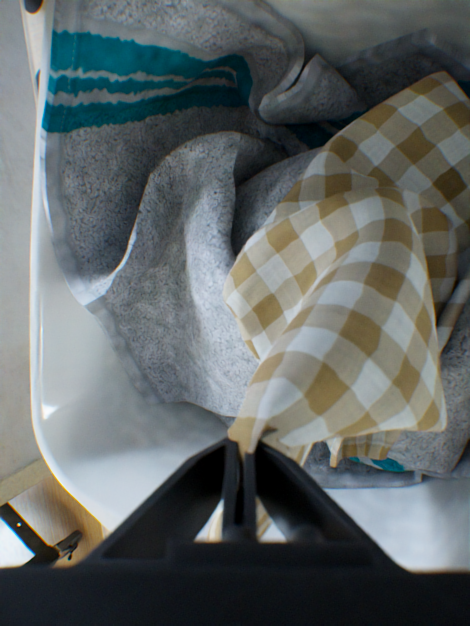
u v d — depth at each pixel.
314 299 0.146
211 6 0.205
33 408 0.276
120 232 0.269
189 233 0.240
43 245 0.245
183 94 0.268
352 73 0.253
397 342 0.139
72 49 0.190
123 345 0.301
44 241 0.245
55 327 0.266
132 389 0.325
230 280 0.199
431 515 0.263
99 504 0.268
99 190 0.251
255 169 0.277
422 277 0.156
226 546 0.051
